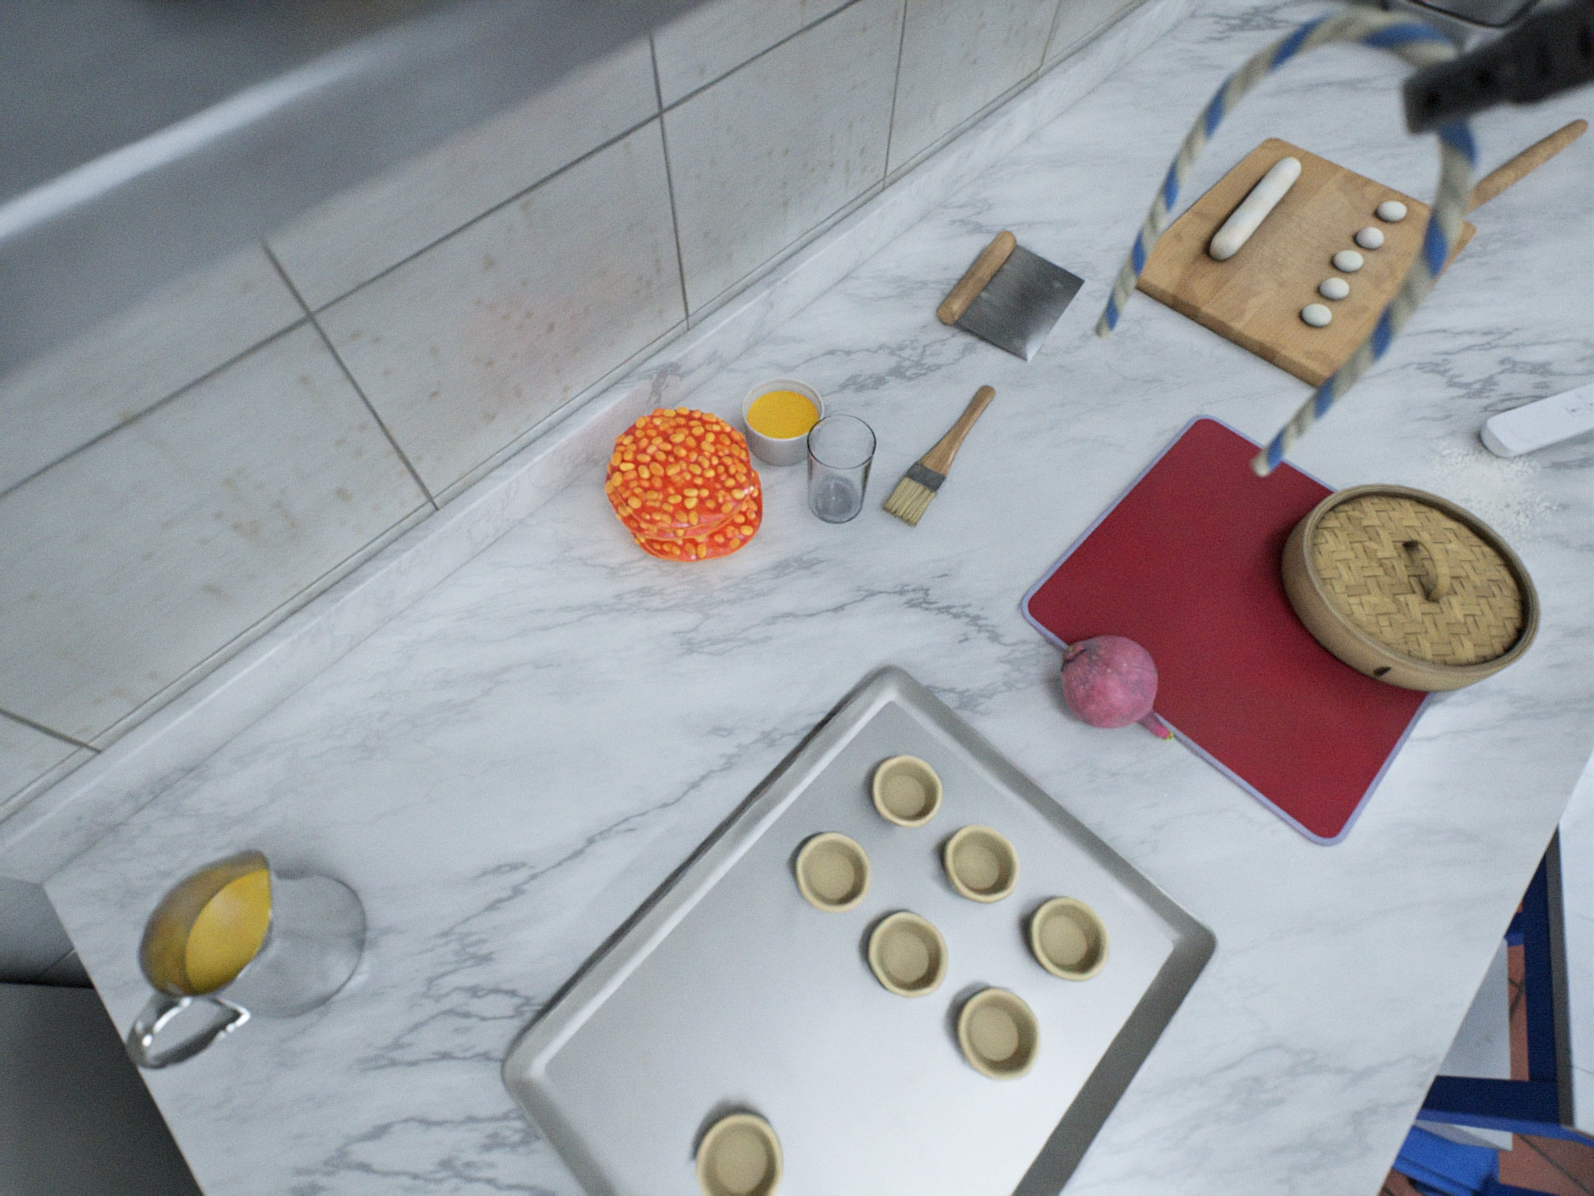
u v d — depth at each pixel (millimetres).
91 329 181
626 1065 540
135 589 538
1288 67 1111
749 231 779
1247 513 747
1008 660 682
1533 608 648
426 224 530
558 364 700
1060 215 964
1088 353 854
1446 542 679
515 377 672
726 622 704
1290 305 859
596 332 710
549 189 584
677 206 688
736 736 653
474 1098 533
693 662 685
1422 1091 527
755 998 558
